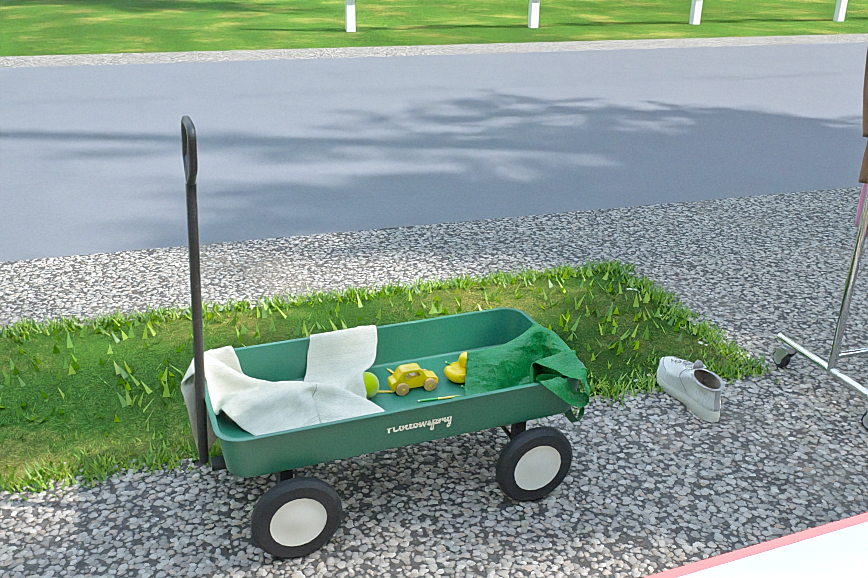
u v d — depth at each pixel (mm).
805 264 3538
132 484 2111
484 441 2309
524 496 2049
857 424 2415
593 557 1896
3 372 2553
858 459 2260
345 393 2050
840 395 2565
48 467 2170
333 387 2050
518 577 1835
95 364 2666
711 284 3333
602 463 2225
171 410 2427
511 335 2368
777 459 2254
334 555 1889
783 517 2035
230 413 1958
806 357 2590
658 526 1997
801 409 2487
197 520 1990
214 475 2150
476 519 2008
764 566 588
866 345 2872
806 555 598
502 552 1907
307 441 1817
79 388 2531
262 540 1817
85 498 2057
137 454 2228
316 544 1874
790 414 2461
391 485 2124
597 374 2659
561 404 2046
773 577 578
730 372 2683
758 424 2409
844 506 2077
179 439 2266
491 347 2370
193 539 1930
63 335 2844
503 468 1995
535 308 3101
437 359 2302
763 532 1983
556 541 1943
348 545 1920
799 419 2437
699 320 3031
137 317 2952
